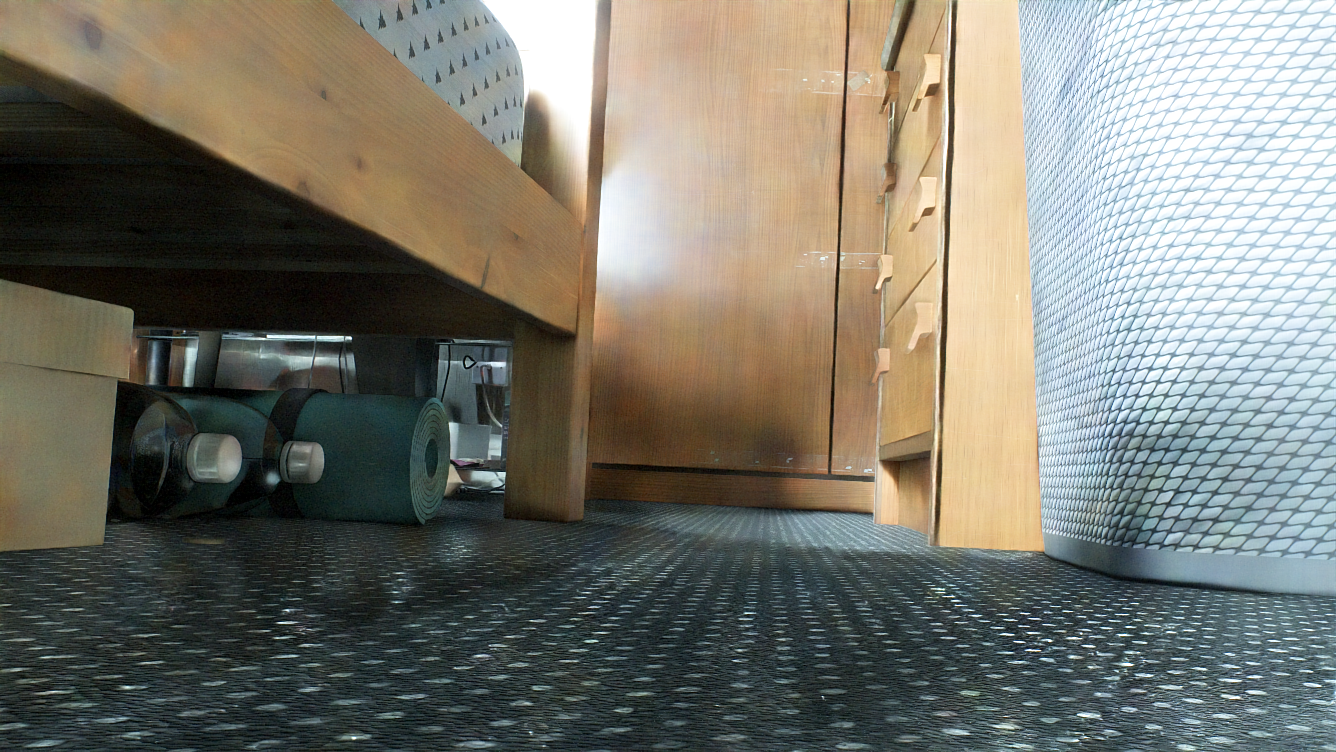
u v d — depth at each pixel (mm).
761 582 646
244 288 1390
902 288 1561
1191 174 769
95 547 658
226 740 229
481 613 448
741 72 2403
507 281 1045
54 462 637
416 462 1051
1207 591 744
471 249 951
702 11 2418
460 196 923
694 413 2356
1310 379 756
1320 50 759
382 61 773
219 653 329
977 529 1165
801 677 337
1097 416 839
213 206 962
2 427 601
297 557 658
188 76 561
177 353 3154
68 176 918
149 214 1068
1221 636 495
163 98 542
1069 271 914
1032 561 980
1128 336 796
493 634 393
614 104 2417
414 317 1354
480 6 1105
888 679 341
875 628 463
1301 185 759
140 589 470
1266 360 759
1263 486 758
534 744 239
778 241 2370
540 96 1315
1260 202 761
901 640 430
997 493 1166
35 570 522
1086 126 852
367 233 764
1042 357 1022
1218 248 764
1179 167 773
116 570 539
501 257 1026
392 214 797
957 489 1169
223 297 1393
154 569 552
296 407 1065
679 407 2359
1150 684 356
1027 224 1184
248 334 2907
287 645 349
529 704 279
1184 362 769
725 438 2348
